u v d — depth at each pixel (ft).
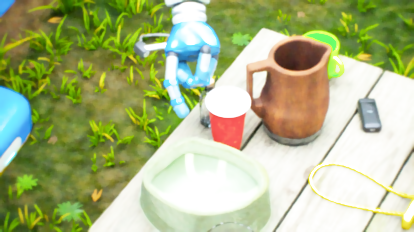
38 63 10.610
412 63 10.679
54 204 9.230
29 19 11.225
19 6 11.400
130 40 10.850
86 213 9.154
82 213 9.154
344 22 11.187
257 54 6.952
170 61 5.867
